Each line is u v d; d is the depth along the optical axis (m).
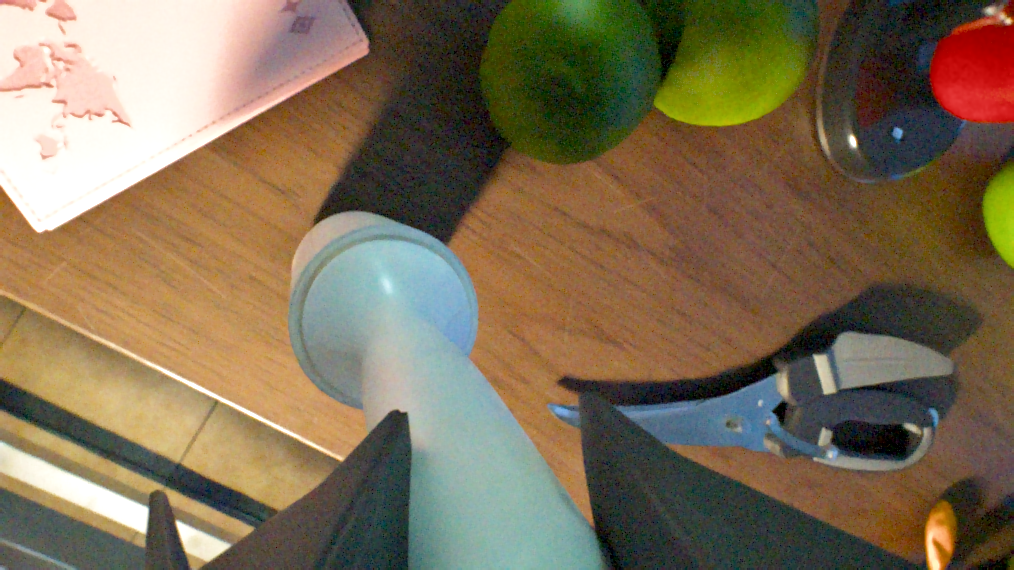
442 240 0.299
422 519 0.091
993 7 0.263
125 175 0.250
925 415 0.374
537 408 0.324
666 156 0.322
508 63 0.238
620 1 0.236
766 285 0.349
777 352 0.357
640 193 0.321
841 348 0.349
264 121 0.271
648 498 0.066
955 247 0.380
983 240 0.385
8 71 0.234
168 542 0.188
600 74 0.230
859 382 0.356
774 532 0.057
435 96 0.288
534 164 0.305
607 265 0.322
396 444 0.090
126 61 0.243
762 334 0.353
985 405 0.406
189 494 1.045
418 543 0.089
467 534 0.083
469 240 0.302
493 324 0.311
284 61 0.258
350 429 0.300
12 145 0.238
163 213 0.266
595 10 0.230
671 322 0.337
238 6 0.251
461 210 0.299
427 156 0.291
